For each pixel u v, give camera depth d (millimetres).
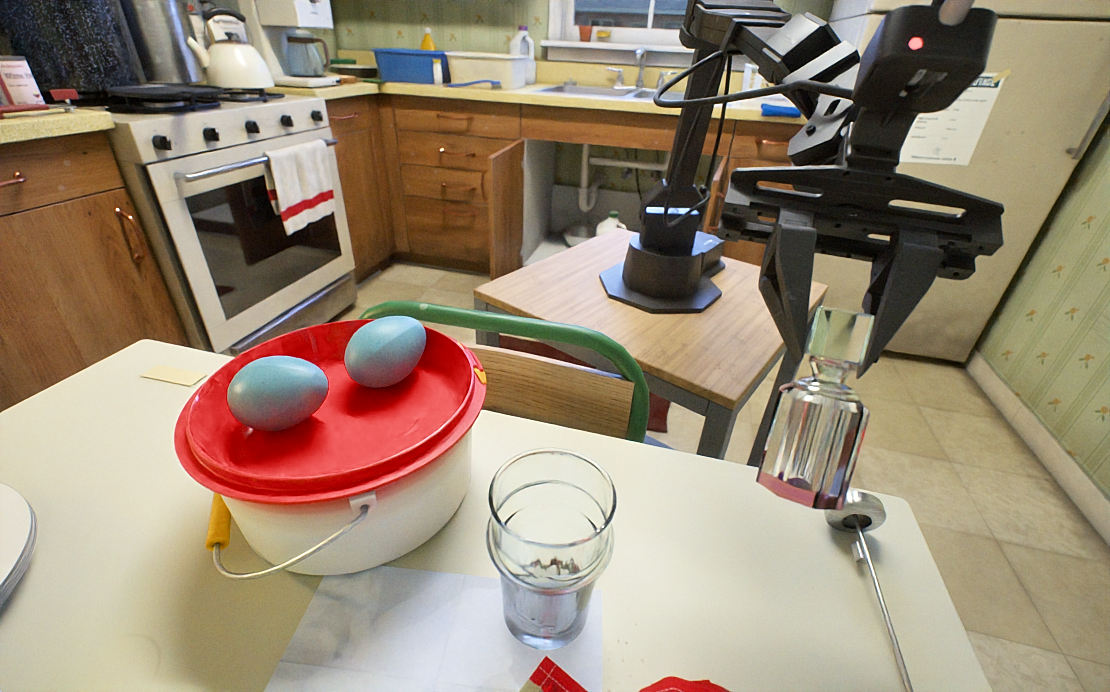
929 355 2058
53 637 330
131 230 1356
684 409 1767
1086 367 1513
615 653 336
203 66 1580
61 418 512
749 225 332
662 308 808
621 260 1005
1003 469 1571
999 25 1515
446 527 417
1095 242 1559
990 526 1377
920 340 2038
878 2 1562
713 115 1941
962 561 1277
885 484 1496
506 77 2167
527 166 2330
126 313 1380
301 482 311
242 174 1566
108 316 1336
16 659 318
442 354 471
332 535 319
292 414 375
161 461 467
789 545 415
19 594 354
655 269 820
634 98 2044
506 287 874
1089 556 1305
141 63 1608
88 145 1225
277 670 318
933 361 2115
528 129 2190
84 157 1221
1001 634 1118
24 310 1158
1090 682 1039
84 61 1359
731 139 2001
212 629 339
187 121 1373
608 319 787
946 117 1658
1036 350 1722
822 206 302
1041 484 1522
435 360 479
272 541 352
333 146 1945
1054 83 1547
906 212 302
